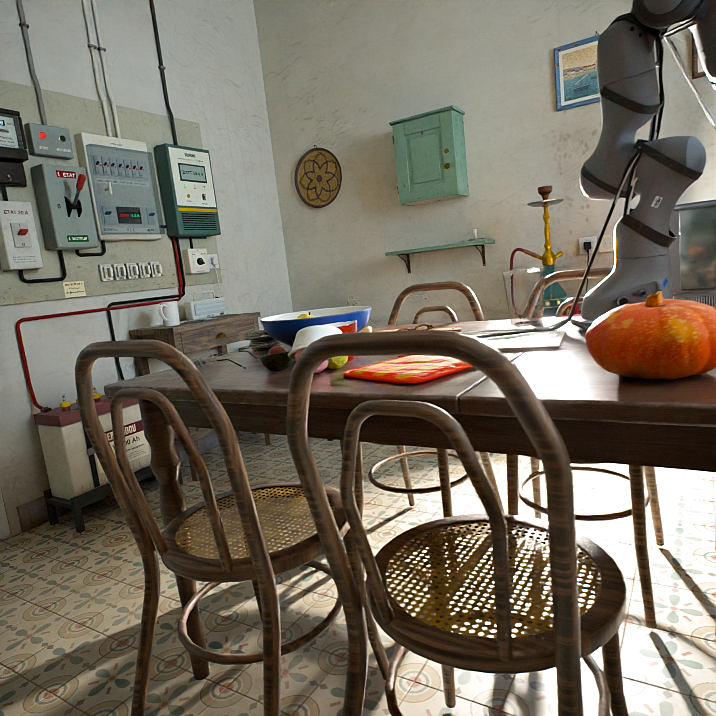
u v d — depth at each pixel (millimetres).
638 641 1318
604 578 817
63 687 1378
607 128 1183
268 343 1527
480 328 1495
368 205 3460
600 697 829
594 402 684
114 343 890
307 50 3479
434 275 3316
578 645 633
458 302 3268
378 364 1048
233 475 860
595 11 2628
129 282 2795
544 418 544
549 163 2862
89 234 2509
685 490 2069
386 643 1409
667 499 2014
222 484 2666
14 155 2238
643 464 727
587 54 2674
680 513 1902
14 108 2334
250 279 3571
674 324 703
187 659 1432
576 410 696
